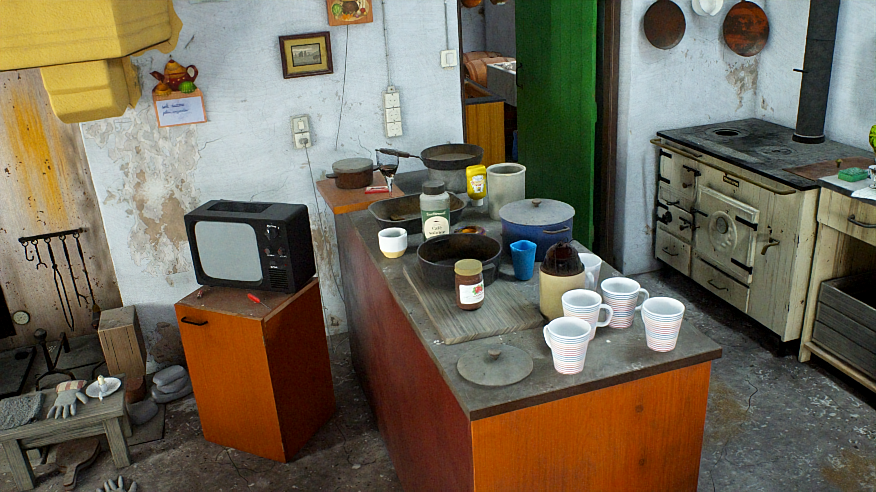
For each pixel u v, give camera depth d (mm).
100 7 2337
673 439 1719
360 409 3009
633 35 3513
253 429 2714
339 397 3100
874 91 3134
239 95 3050
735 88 3806
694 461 1770
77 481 2674
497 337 1761
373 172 3020
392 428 2536
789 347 3234
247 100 3067
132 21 2484
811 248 2946
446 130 3392
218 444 2843
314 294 2767
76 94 2452
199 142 3066
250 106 3080
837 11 3135
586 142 3943
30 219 3472
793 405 2839
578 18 3769
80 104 2472
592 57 3731
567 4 3834
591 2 3638
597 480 1688
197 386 2759
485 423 1524
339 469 2664
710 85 3752
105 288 3702
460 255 2155
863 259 3013
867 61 3141
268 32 2999
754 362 3141
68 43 2345
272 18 2984
